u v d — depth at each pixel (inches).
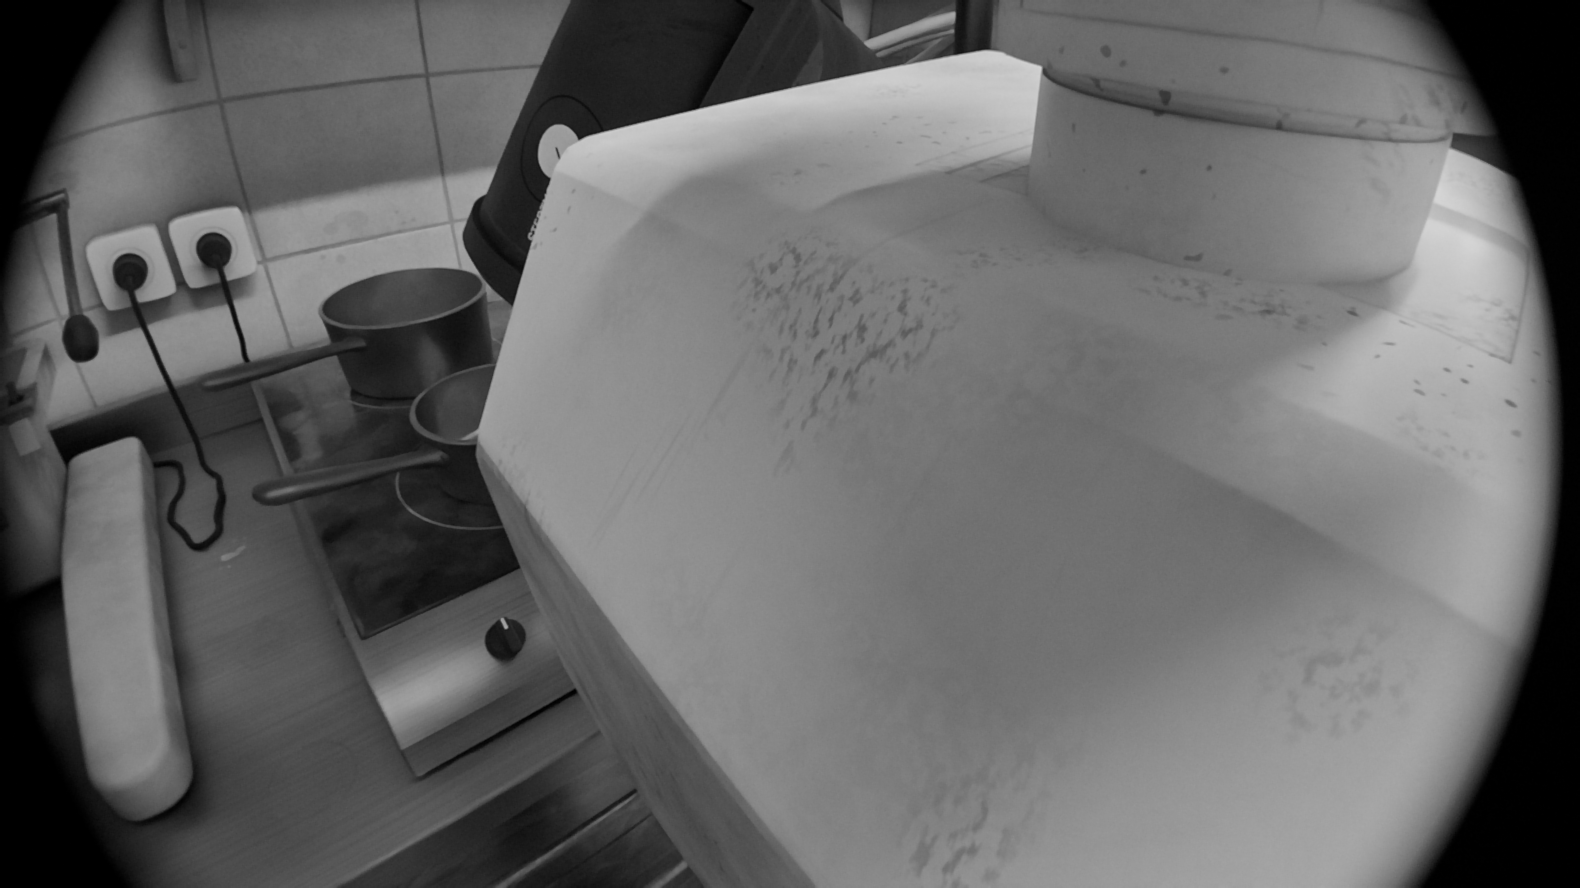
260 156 29.54
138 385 29.81
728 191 4.02
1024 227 3.27
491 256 9.61
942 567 2.49
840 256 3.24
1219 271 2.77
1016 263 2.95
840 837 2.44
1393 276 2.71
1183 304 2.58
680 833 5.58
